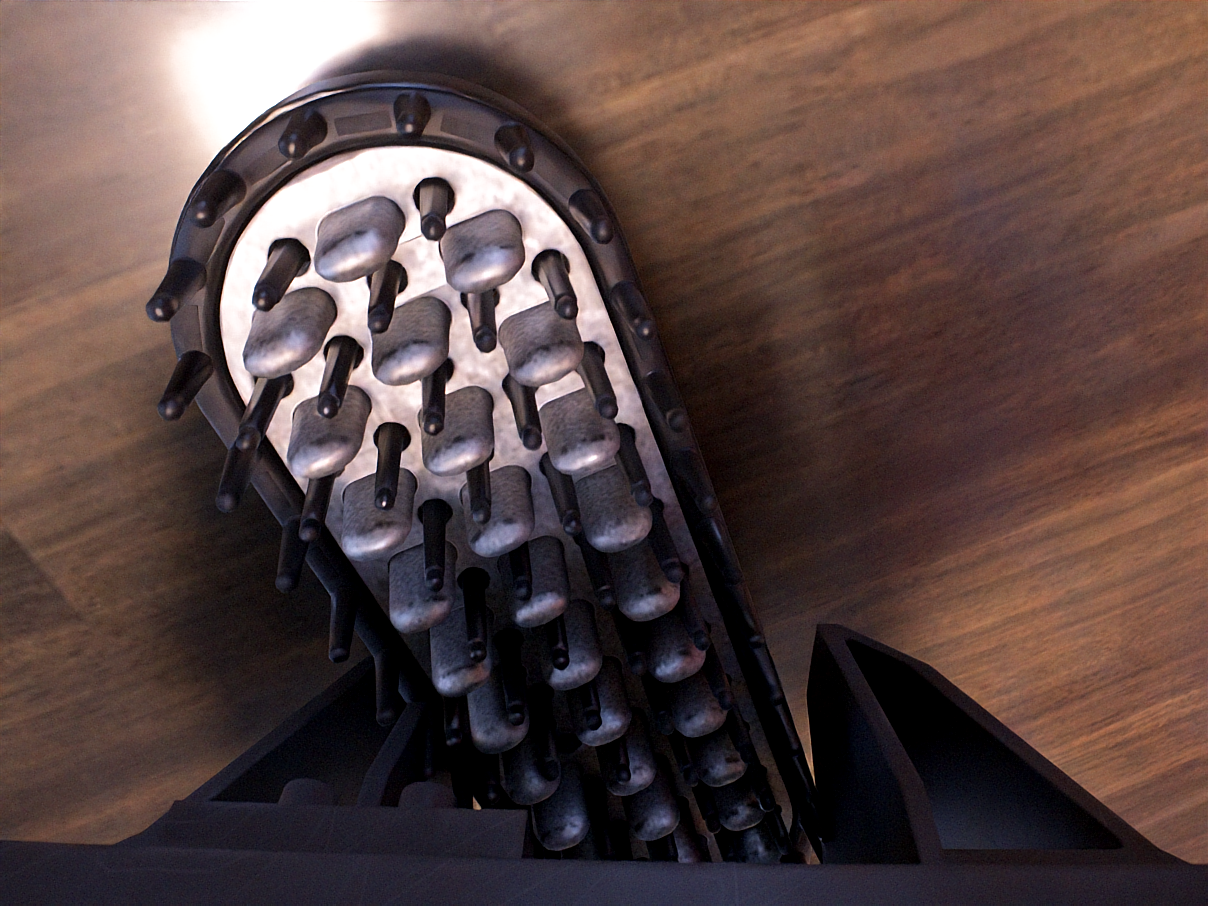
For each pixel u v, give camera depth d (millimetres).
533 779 91
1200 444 139
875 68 100
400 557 83
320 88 64
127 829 134
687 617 84
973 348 121
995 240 114
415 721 88
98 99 86
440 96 64
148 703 123
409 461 79
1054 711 166
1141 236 118
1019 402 128
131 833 135
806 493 128
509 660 87
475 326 64
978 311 119
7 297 93
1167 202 116
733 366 115
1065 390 128
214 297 68
